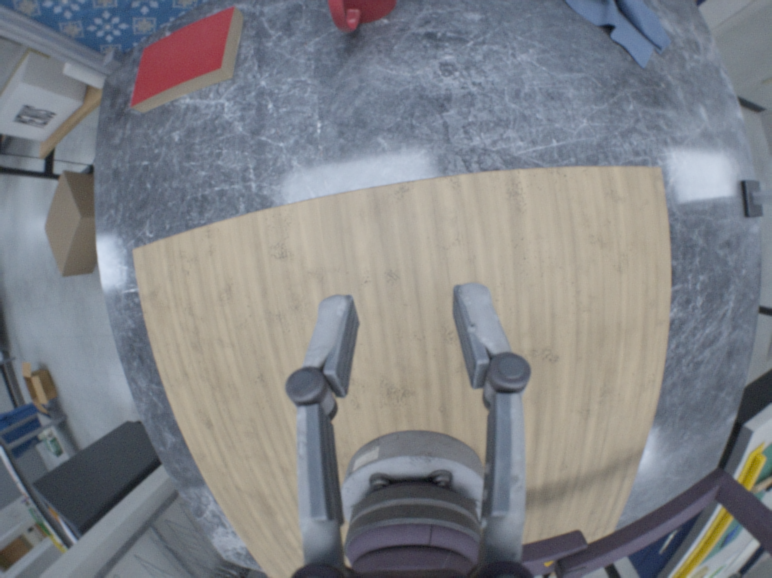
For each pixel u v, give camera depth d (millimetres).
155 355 305
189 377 302
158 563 611
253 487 319
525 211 245
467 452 262
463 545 167
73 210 1016
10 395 1931
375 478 241
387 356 274
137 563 521
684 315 254
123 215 304
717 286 242
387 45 250
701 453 272
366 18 238
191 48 240
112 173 299
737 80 595
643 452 263
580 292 249
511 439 54
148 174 293
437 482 229
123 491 770
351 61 256
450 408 275
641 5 183
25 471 1699
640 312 244
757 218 216
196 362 298
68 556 299
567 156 249
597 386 259
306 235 266
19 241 1471
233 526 342
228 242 274
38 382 1404
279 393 291
